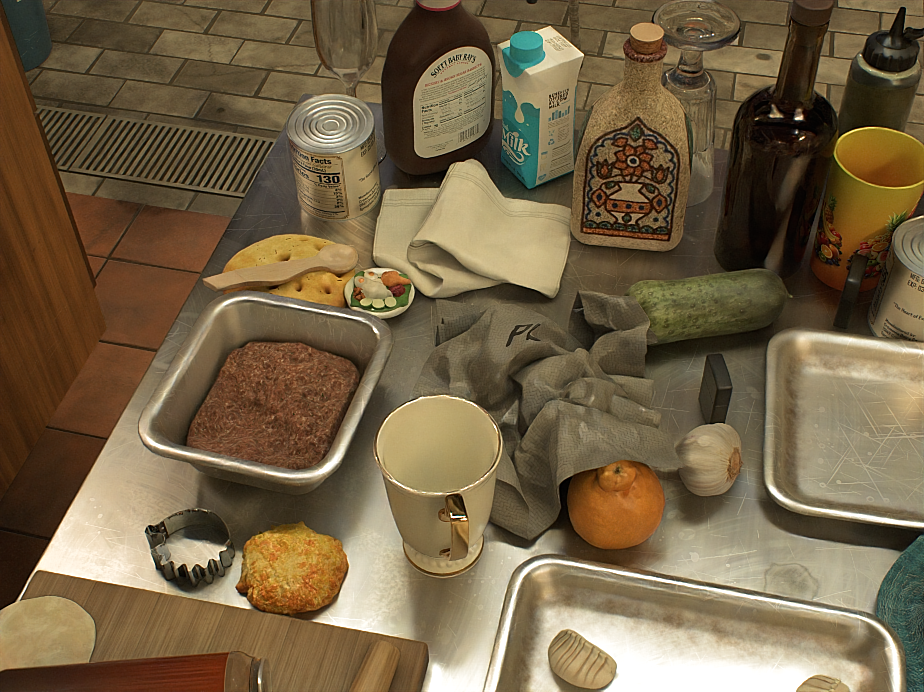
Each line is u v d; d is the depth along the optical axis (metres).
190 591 0.878
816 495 0.923
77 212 2.439
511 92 1.109
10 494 1.967
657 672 0.826
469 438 0.856
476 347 0.972
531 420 0.923
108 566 0.894
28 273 1.925
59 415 2.078
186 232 2.390
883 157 1.040
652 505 0.858
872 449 0.952
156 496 0.936
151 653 0.818
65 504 1.951
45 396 2.040
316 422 0.936
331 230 1.141
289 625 0.831
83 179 2.510
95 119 2.649
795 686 0.817
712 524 0.908
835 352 1.007
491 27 2.863
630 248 1.107
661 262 1.102
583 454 0.858
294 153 1.104
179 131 2.612
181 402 0.936
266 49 2.818
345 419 0.901
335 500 0.930
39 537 1.912
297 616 0.862
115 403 2.093
